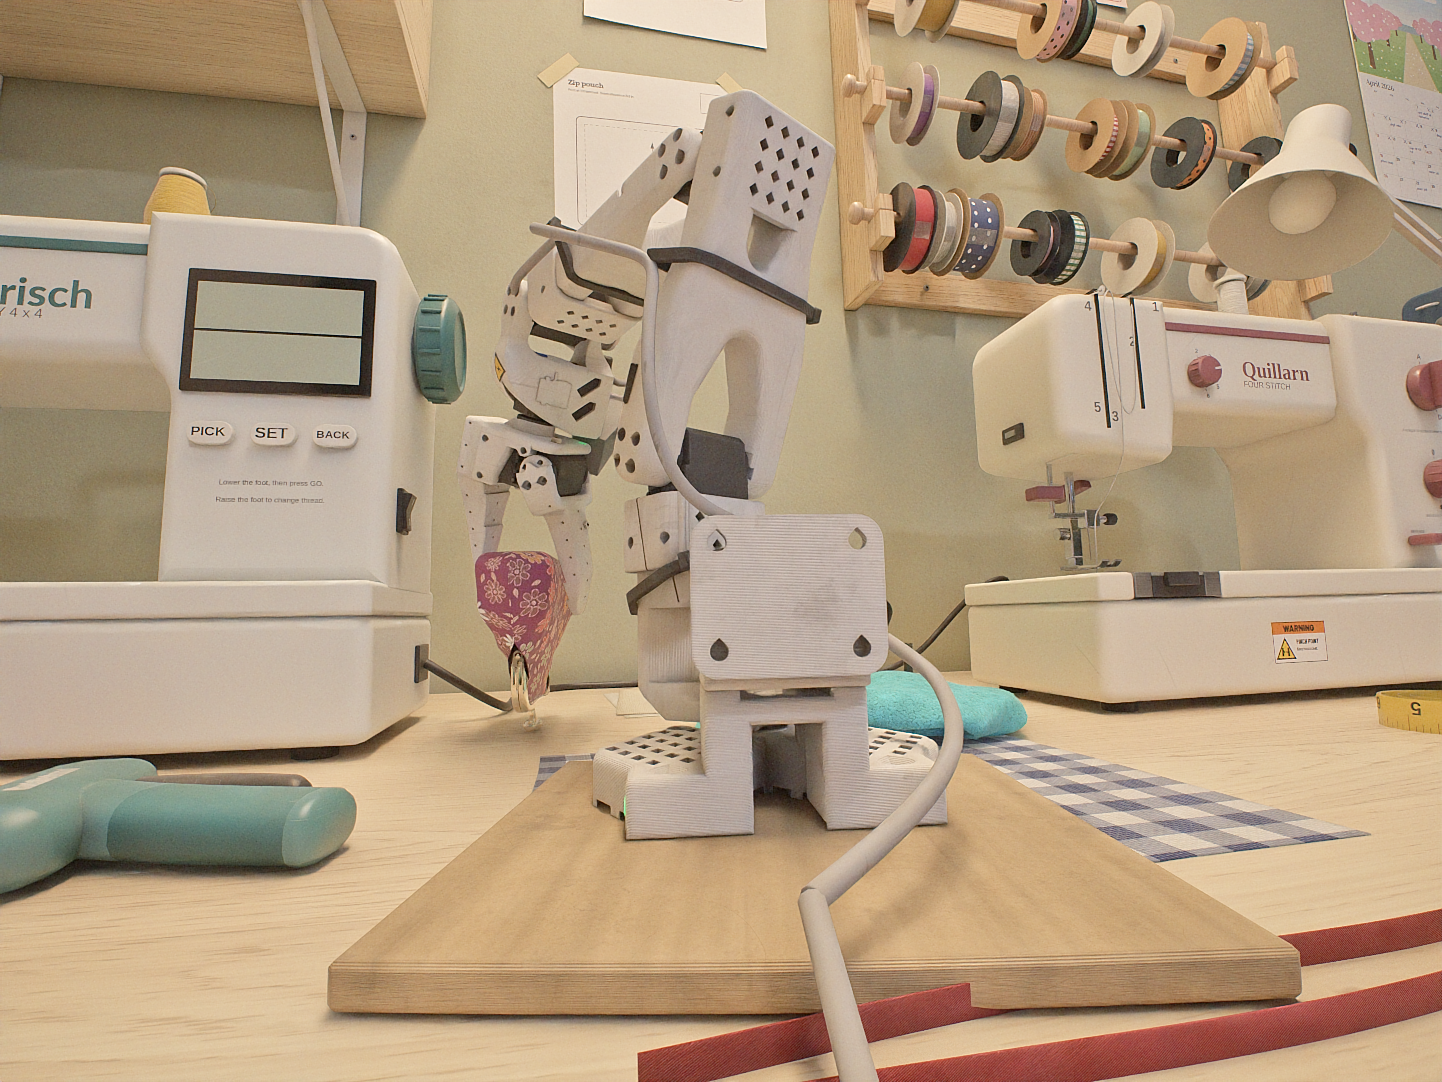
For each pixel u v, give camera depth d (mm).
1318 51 1033
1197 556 861
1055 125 787
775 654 174
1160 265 768
